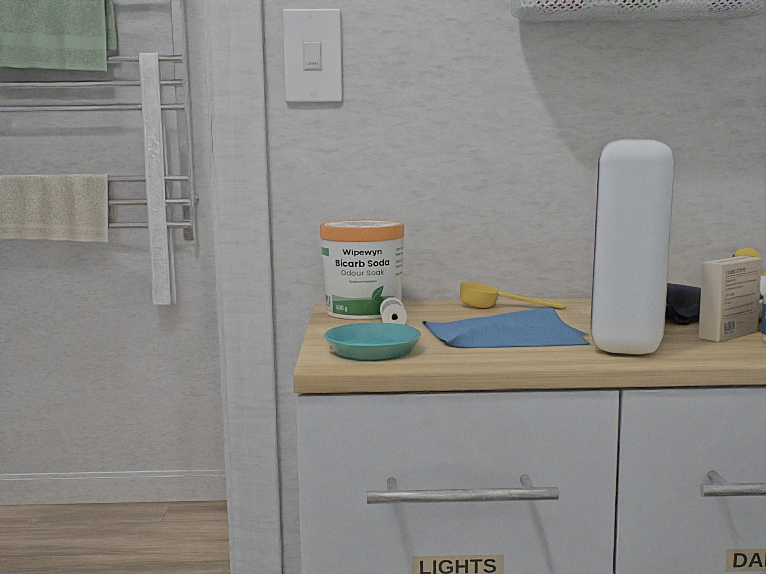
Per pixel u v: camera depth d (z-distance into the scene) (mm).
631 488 818
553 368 794
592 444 809
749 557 832
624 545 828
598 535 825
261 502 1171
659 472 815
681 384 796
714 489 776
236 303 1127
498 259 1137
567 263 1140
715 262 882
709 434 810
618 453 818
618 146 794
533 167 1117
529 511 819
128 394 2366
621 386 796
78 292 2313
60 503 2406
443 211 1125
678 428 808
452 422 802
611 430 807
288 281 1137
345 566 825
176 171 2262
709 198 1129
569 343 881
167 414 2379
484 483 813
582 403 802
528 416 803
